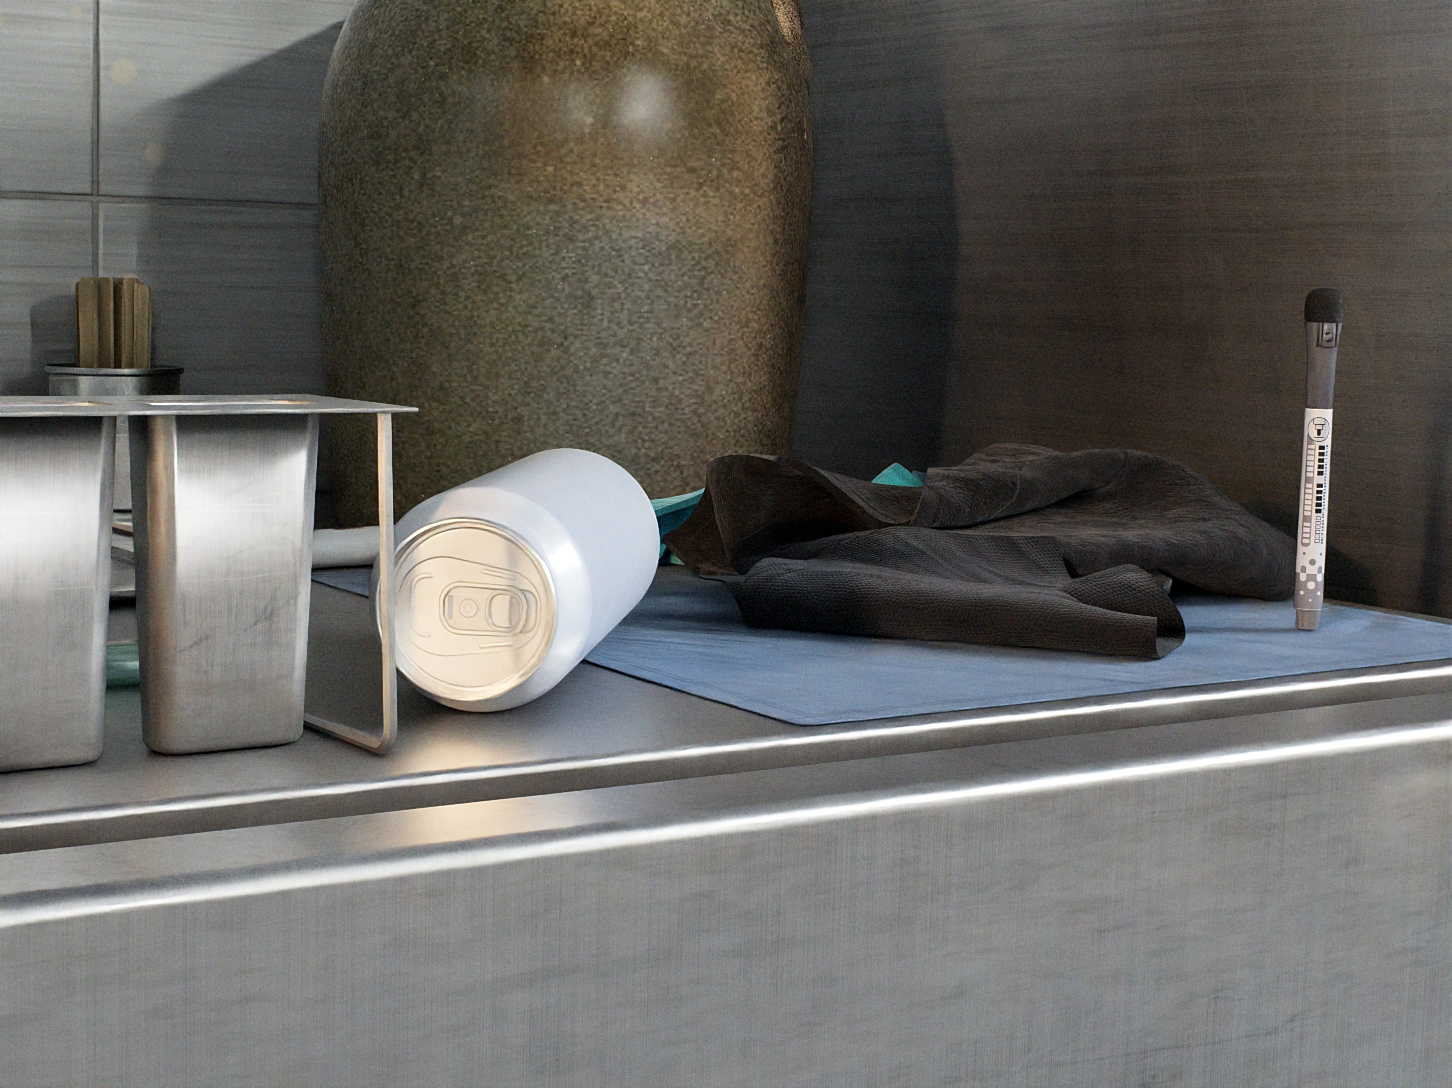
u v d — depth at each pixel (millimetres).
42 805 541
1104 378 1210
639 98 1061
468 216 1067
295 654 614
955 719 687
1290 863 687
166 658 594
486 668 656
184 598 593
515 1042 545
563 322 1068
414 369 1089
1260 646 838
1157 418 1178
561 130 1055
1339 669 792
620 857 555
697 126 1075
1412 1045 728
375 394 1107
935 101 1317
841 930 595
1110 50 1196
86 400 595
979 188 1288
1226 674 773
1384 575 1058
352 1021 520
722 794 592
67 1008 483
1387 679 791
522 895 541
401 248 1085
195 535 593
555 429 1077
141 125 1275
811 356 1428
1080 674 765
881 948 603
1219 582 945
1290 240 1098
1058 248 1235
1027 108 1252
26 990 478
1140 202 1182
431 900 528
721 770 640
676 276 1080
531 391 1073
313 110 1330
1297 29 1089
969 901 618
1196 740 681
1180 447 1165
